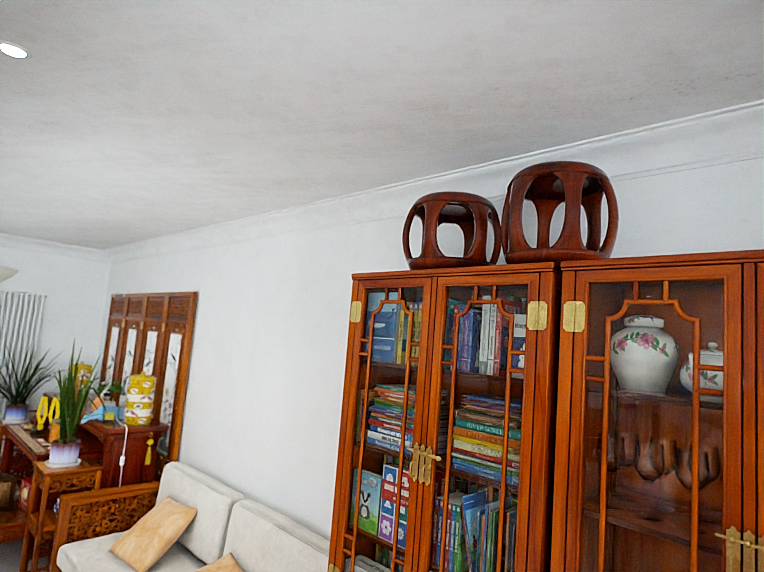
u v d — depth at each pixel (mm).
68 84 1605
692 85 1328
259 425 3088
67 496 3109
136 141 2066
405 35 1210
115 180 2669
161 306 4286
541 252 1490
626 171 1703
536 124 1626
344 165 2156
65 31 1307
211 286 3788
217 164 2276
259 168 2285
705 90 1347
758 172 1455
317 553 2269
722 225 1500
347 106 1605
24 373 4657
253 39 1276
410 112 1612
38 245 5070
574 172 1484
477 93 1458
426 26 1169
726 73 1262
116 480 3617
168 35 1288
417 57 1299
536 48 1220
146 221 3690
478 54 1264
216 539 2826
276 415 2976
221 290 3668
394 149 1933
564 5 1063
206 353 3701
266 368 3117
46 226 4232
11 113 1877
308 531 2465
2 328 4880
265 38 1268
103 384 4286
